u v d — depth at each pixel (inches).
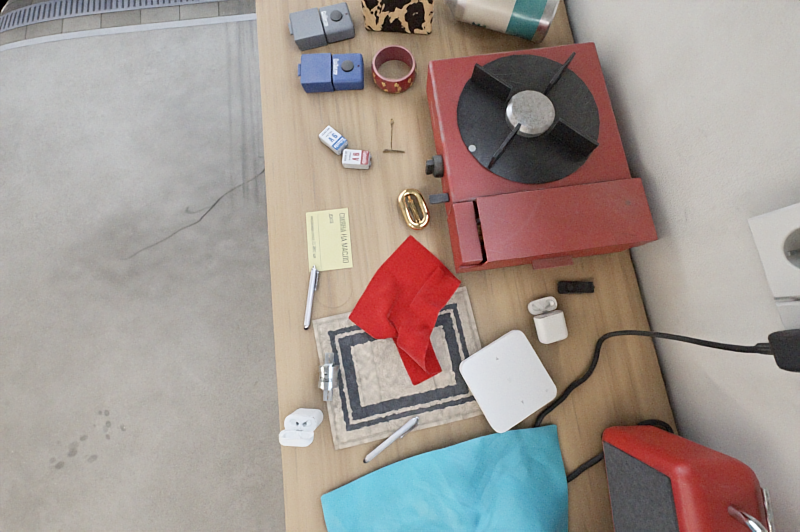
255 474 48.46
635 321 19.20
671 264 17.54
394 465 17.31
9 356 51.42
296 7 23.12
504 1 20.41
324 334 18.84
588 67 18.92
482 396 17.40
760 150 12.80
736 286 14.36
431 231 20.15
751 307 13.87
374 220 20.26
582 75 18.82
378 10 21.17
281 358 18.74
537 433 17.63
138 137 58.36
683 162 16.08
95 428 49.55
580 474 17.70
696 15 14.59
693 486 12.17
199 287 53.50
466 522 15.91
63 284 53.51
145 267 54.07
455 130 18.14
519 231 16.56
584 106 18.36
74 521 47.28
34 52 61.48
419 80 22.08
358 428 17.92
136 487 48.10
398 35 22.73
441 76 18.77
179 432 49.47
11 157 57.55
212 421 49.77
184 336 52.06
